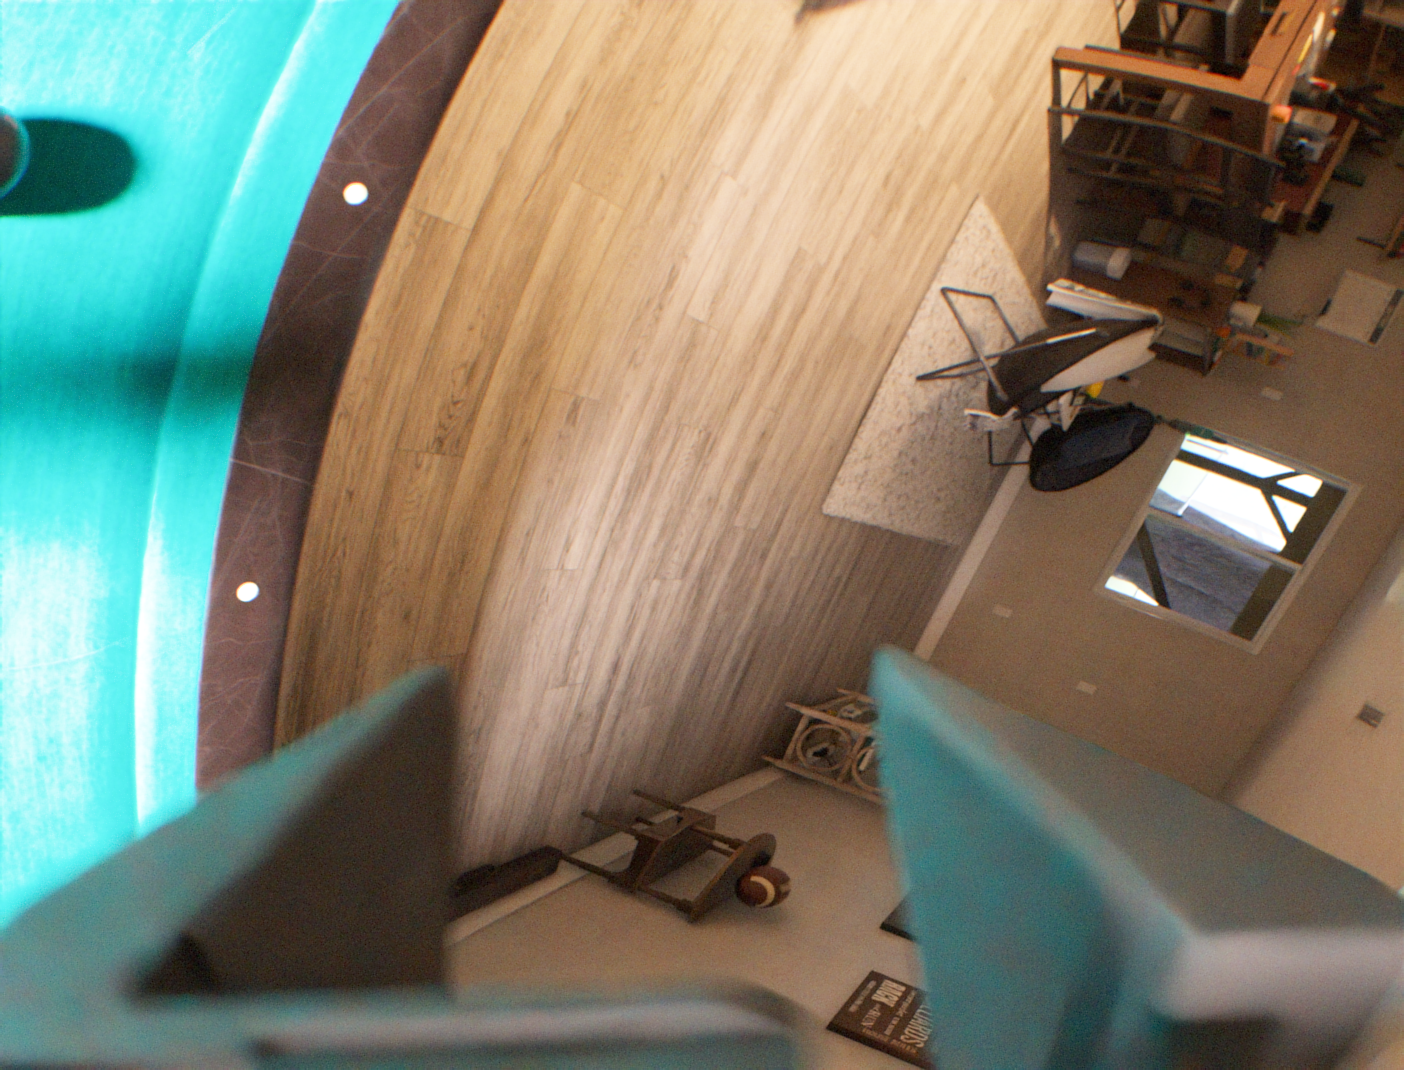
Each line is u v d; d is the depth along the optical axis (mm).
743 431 2143
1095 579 5103
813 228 1622
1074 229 2900
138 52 151
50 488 319
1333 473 4185
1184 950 54
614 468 1810
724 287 1579
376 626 1540
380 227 315
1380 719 2431
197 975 56
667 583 2410
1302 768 3050
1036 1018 77
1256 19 1466
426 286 1013
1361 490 4186
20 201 184
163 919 54
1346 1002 58
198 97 193
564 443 1602
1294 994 57
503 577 1771
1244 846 64
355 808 80
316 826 72
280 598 475
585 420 1597
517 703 2166
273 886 65
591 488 1797
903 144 1553
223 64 184
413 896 96
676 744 3269
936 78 1372
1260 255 2588
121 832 517
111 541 374
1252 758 5185
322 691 1530
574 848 3049
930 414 3148
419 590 1573
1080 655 5409
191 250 271
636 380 1622
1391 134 1574
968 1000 95
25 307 231
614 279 1310
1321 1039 61
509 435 1453
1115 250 3019
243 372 331
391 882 90
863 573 3839
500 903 2653
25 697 390
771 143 1248
